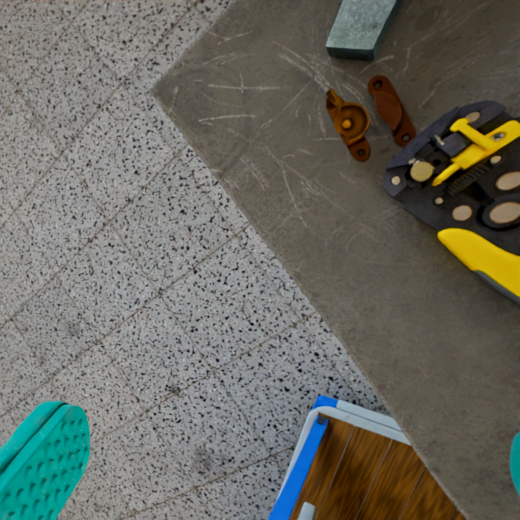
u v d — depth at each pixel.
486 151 0.312
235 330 1.321
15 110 1.608
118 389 1.588
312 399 1.239
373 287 0.387
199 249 1.335
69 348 1.676
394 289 0.378
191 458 1.480
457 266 0.349
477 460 0.365
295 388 1.259
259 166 0.420
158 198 1.376
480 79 0.326
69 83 1.469
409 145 0.340
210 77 0.427
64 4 1.422
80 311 1.616
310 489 1.133
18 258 1.730
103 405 1.638
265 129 0.410
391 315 0.383
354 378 1.171
